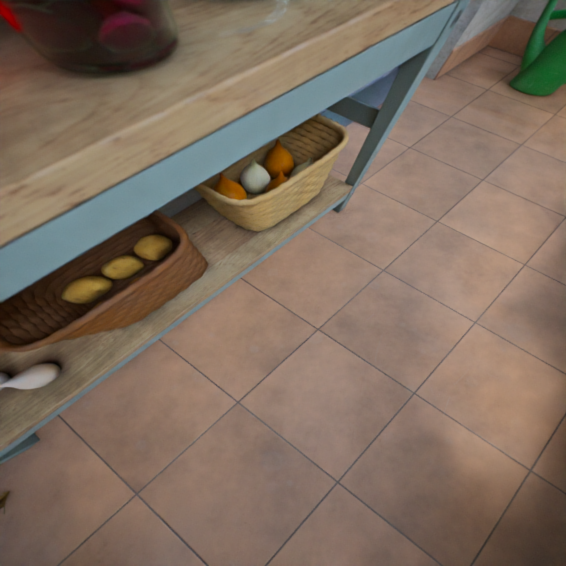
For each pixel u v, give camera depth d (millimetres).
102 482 300
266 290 397
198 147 100
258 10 103
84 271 274
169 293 261
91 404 332
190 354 358
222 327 373
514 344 368
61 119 76
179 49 91
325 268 413
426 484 302
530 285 404
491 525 288
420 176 492
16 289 96
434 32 155
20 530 283
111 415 328
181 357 356
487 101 583
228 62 88
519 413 333
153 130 81
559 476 307
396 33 130
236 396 338
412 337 370
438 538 283
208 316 380
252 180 301
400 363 356
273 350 361
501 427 326
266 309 385
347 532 285
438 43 169
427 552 279
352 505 294
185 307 286
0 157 70
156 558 275
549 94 587
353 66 127
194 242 319
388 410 333
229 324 375
